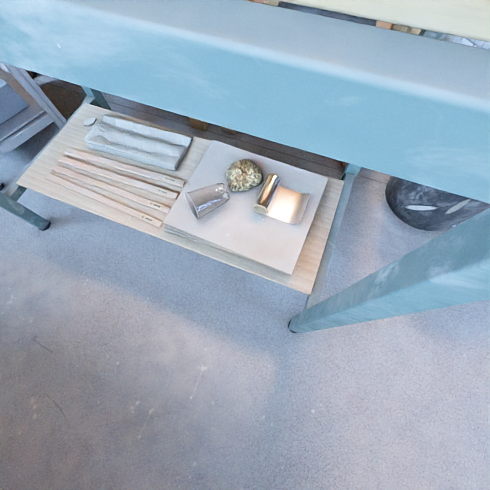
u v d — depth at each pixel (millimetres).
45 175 852
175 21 94
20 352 836
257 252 697
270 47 87
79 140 907
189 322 862
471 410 751
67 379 803
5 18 116
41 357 829
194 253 955
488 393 766
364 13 91
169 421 756
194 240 744
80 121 941
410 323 846
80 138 910
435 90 79
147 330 854
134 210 788
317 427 743
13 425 759
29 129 1029
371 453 717
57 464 722
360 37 89
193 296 895
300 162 1105
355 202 1025
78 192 823
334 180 823
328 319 446
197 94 113
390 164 107
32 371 814
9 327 866
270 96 100
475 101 77
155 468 714
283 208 746
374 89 83
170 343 838
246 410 762
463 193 106
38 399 784
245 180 748
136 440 740
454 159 94
